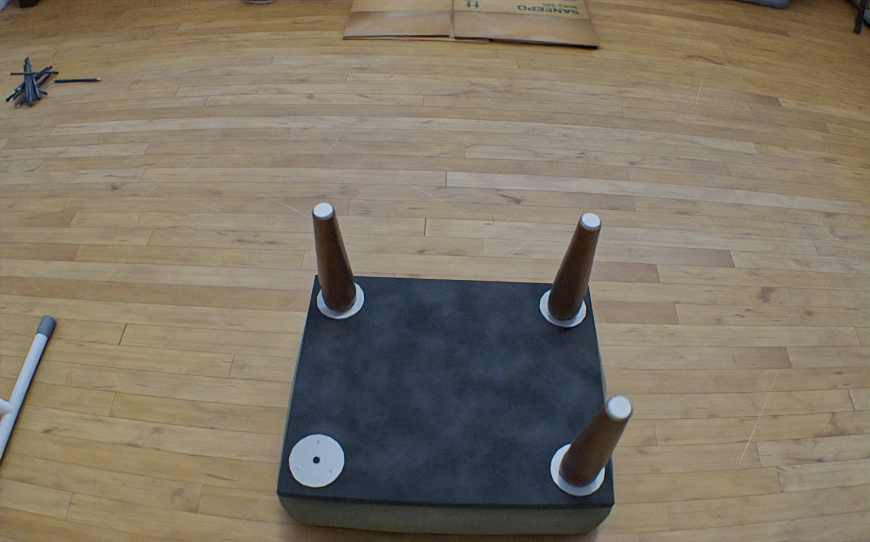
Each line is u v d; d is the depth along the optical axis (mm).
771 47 1601
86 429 829
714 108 1365
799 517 750
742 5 1780
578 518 678
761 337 950
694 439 837
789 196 1176
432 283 851
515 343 791
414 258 1050
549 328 806
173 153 1229
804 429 839
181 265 1035
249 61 1455
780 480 788
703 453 823
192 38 1546
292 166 1198
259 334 948
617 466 815
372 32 1519
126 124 1301
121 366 902
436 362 772
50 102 1379
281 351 929
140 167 1202
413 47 1489
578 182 1178
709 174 1208
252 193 1149
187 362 912
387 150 1229
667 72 1457
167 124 1295
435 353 780
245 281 1014
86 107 1354
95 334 938
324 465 680
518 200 1142
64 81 1434
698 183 1188
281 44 1505
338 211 1119
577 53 1492
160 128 1286
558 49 1501
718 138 1289
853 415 849
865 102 1452
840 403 865
